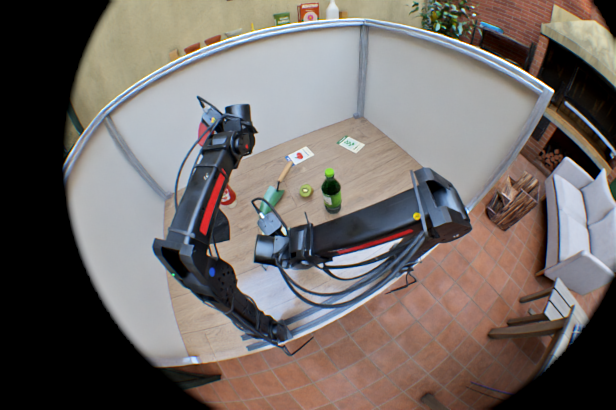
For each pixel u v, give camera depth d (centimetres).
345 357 70.2
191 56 43.5
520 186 125.0
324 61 80.4
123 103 32.8
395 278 52.1
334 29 71.8
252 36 53.7
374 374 60.6
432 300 96.0
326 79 87.6
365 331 83.7
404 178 81.8
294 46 67.9
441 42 49.2
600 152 94.8
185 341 24.6
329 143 97.1
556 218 95.3
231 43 50.3
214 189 24.3
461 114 58.3
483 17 207.7
